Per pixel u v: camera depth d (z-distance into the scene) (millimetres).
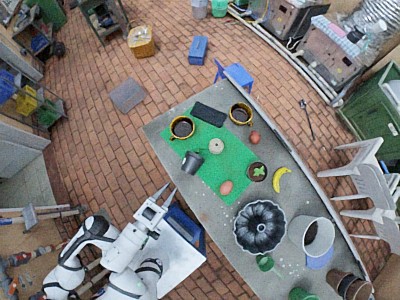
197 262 723
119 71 1954
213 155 801
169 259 726
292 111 1761
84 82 1924
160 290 666
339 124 1714
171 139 777
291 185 753
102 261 360
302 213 707
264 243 644
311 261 614
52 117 1621
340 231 662
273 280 605
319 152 1611
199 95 907
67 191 1483
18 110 1126
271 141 824
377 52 1340
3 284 309
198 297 1177
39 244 796
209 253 1328
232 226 701
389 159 1279
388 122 1141
